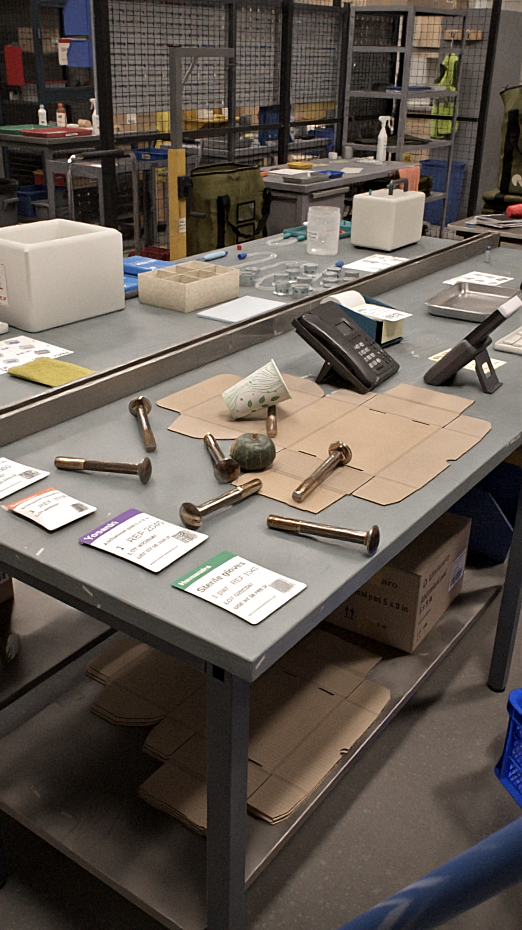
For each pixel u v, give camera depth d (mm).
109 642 2397
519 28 8208
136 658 1842
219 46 4956
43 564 1149
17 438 1497
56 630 1944
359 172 5379
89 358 1897
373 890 1706
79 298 2125
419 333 2118
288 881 1720
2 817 1848
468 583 2151
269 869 1745
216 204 4493
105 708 1701
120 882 1362
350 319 1867
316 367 1875
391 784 1954
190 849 1421
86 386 1601
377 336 2051
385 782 1959
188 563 1153
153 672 1802
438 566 1899
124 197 5449
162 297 2261
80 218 5179
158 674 1796
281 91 5547
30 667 1827
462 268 2767
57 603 2038
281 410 1640
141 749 1621
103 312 2199
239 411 1566
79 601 1182
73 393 1578
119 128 6696
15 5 8146
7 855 1762
